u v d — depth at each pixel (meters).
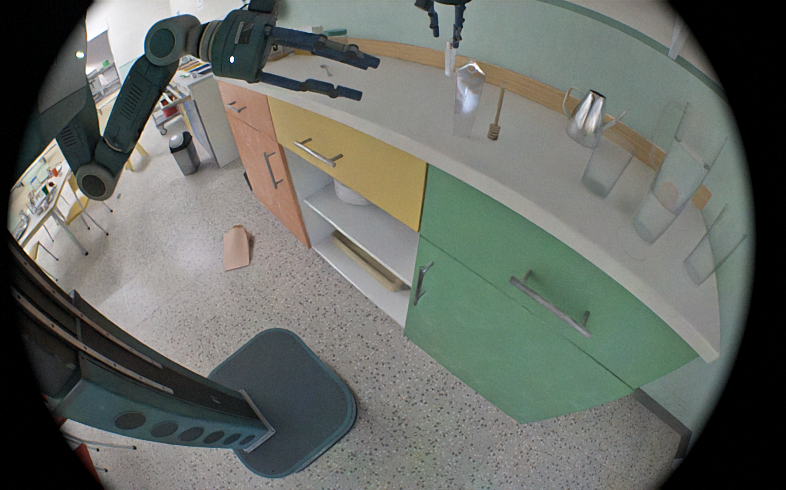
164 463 0.635
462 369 0.833
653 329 0.254
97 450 0.514
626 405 0.772
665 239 0.287
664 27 0.218
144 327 1.069
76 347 0.158
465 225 0.466
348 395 0.735
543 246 0.363
